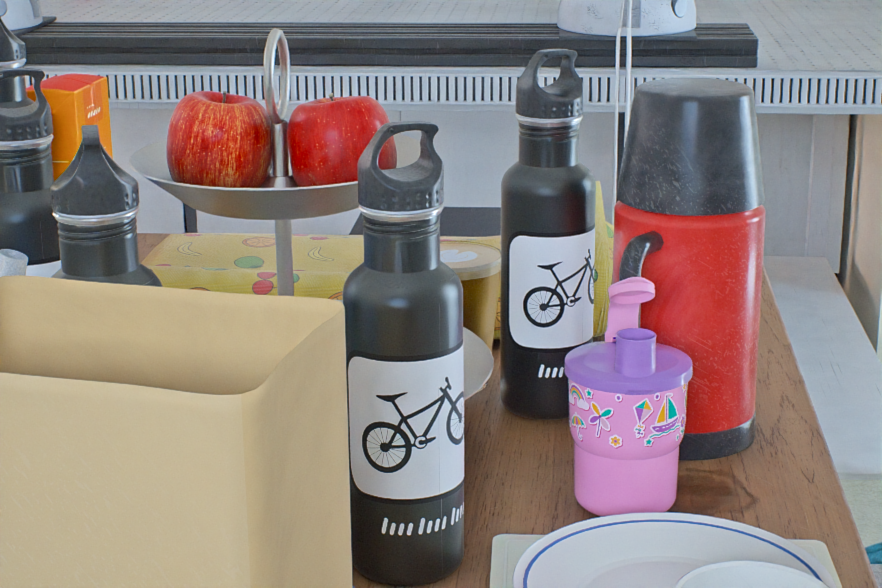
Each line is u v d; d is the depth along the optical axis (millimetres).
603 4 2199
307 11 2845
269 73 1060
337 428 679
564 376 1225
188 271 1463
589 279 1218
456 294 940
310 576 665
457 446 968
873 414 2648
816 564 953
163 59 2285
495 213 3303
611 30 2199
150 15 2813
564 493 1111
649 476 1052
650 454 1045
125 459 599
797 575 789
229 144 1079
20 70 1122
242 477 588
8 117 1116
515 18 2728
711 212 1110
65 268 933
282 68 1118
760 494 1107
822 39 2462
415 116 3639
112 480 603
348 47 2255
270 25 2381
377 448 951
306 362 641
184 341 710
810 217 3525
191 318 706
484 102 2218
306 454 649
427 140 931
